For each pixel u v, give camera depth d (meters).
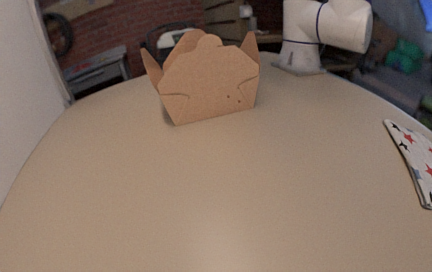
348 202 0.178
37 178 0.283
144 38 1.474
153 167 0.281
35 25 0.384
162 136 0.350
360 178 0.201
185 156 0.294
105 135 0.389
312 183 0.216
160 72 0.406
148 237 0.183
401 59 3.045
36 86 0.450
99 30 1.214
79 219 0.201
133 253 0.165
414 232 0.105
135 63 1.597
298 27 0.473
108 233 0.186
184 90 0.313
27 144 0.375
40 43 0.451
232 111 0.387
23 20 0.302
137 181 0.259
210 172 0.259
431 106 0.873
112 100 0.598
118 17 1.223
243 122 0.355
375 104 0.366
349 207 0.172
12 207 0.206
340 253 0.132
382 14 2.466
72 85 1.134
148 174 0.269
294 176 0.231
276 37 1.230
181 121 0.369
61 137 0.431
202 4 1.441
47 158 0.347
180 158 0.291
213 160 0.279
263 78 0.559
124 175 0.272
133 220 0.203
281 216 0.187
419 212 0.120
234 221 0.192
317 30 0.422
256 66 0.314
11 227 0.165
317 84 0.492
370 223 0.145
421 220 0.110
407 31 3.589
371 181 0.192
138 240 0.179
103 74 1.225
